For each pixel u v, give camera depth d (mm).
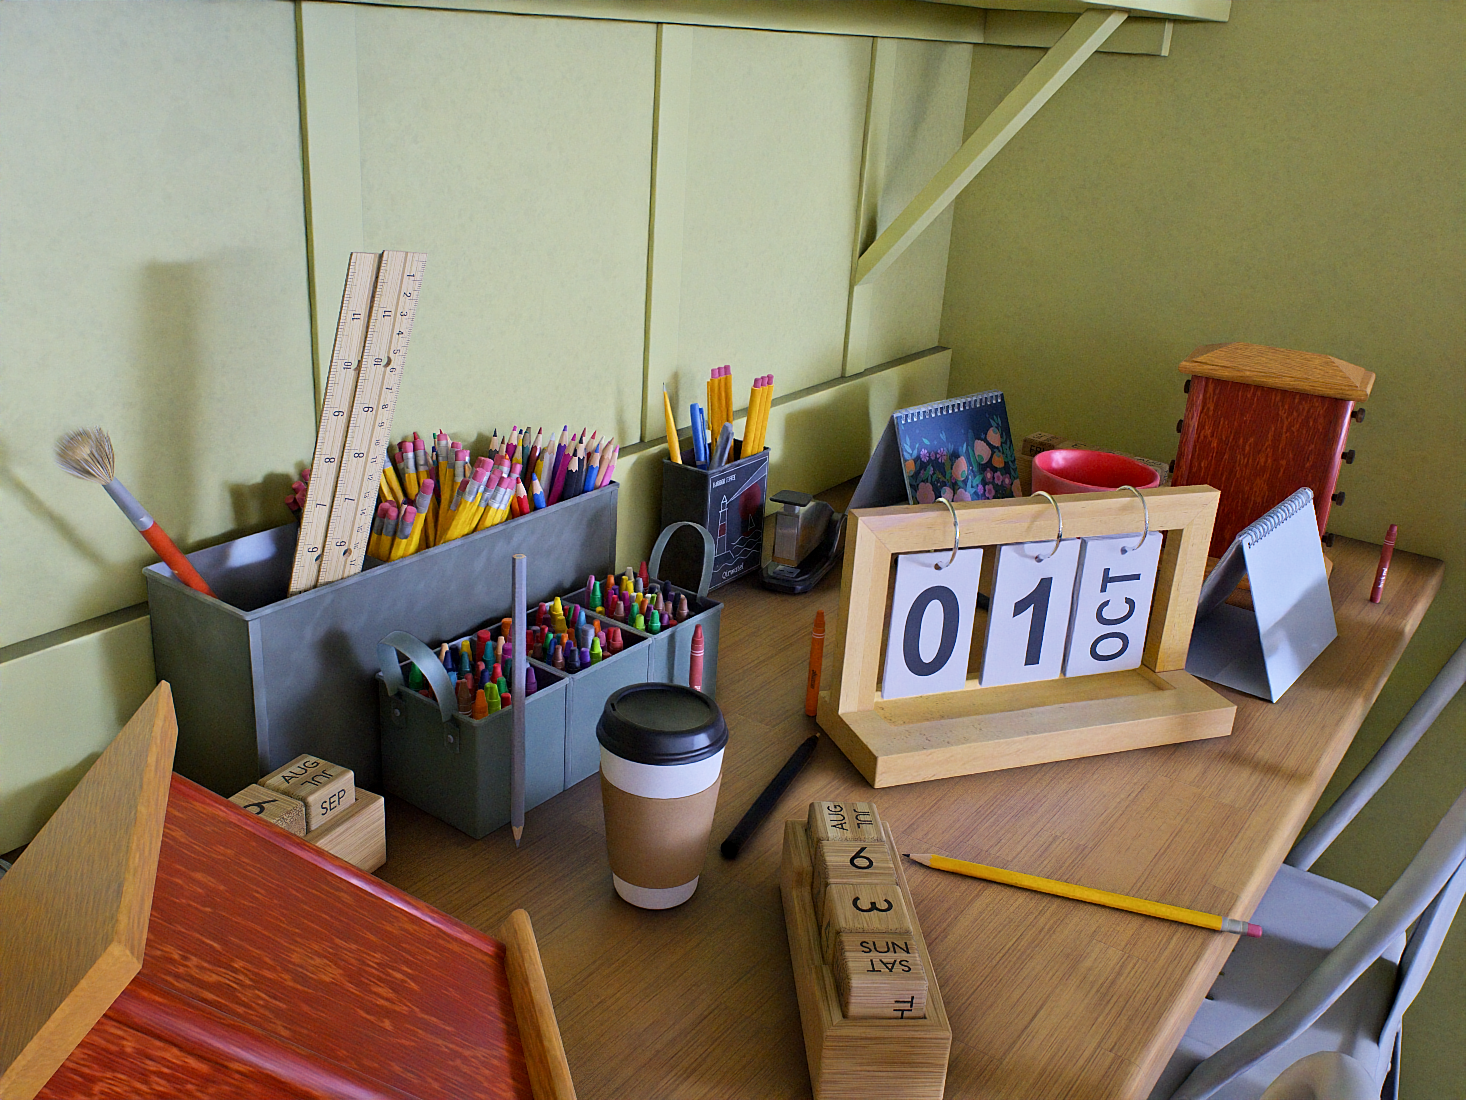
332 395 673
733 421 1169
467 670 756
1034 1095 587
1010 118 1176
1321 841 1313
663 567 1085
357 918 499
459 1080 460
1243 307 1310
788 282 1220
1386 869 1375
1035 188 1398
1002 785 830
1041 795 822
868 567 824
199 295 731
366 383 684
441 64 827
